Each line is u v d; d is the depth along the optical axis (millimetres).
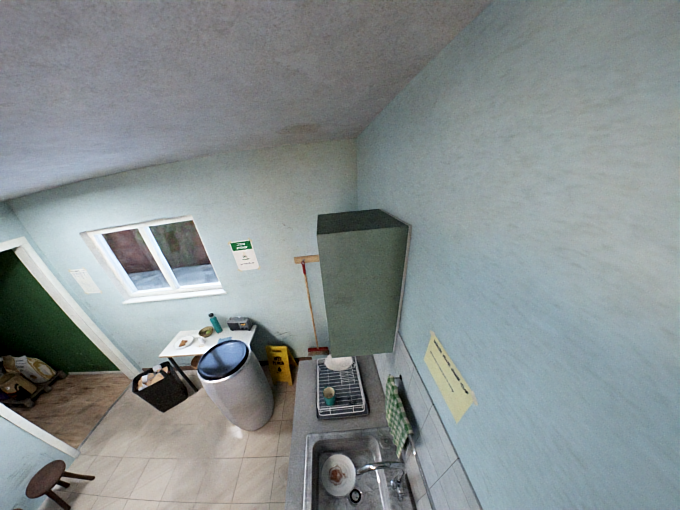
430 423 621
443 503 551
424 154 518
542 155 229
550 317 244
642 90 130
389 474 913
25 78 261
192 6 220
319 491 999
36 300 2001
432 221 522
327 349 2411
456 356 470
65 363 2602
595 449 191
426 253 574
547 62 198
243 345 1737
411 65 441
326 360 1372
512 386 312
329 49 359
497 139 292
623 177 156
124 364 2440
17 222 1516
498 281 327
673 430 130
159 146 910
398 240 669
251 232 1721
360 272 730
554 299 237
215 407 2199
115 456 1774
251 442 1860
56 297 1845
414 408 756
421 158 536
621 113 147
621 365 170
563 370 230
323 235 651
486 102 299
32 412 2185
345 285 758
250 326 2194
